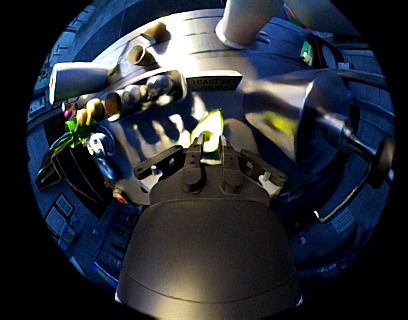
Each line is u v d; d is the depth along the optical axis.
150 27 0.137
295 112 0.074
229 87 0.210
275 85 0.113
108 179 0.363
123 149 0.287
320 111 0.062
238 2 0.060
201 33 0.198
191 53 0.228
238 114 0.251
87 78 0.135
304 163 0.089
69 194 0.351
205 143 0.255
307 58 0.190
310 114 0.065
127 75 0.236
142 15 0.467
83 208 0.500
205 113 0.249
